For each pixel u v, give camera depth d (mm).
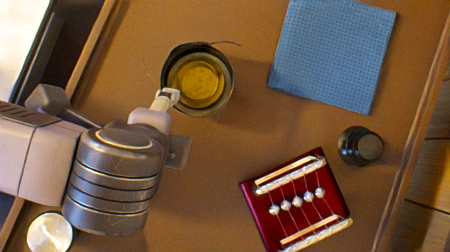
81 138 473
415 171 1182
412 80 1050
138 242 959
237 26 1034
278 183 868
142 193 471
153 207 970
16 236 941
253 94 1017
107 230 460
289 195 977
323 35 1036
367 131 937
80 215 459
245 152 1000
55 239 857
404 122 1036
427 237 996
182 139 590
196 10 1031
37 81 1547
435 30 1070
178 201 976
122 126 529
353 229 997
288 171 984
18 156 471
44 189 470
